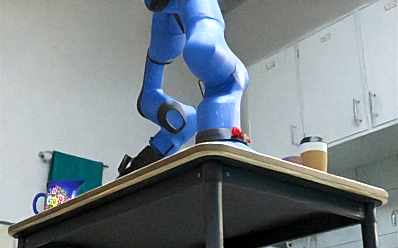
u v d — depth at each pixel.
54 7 4.541
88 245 2.313
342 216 1.870
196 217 1.986
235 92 1.958
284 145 3.854
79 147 4.295
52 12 4.519
